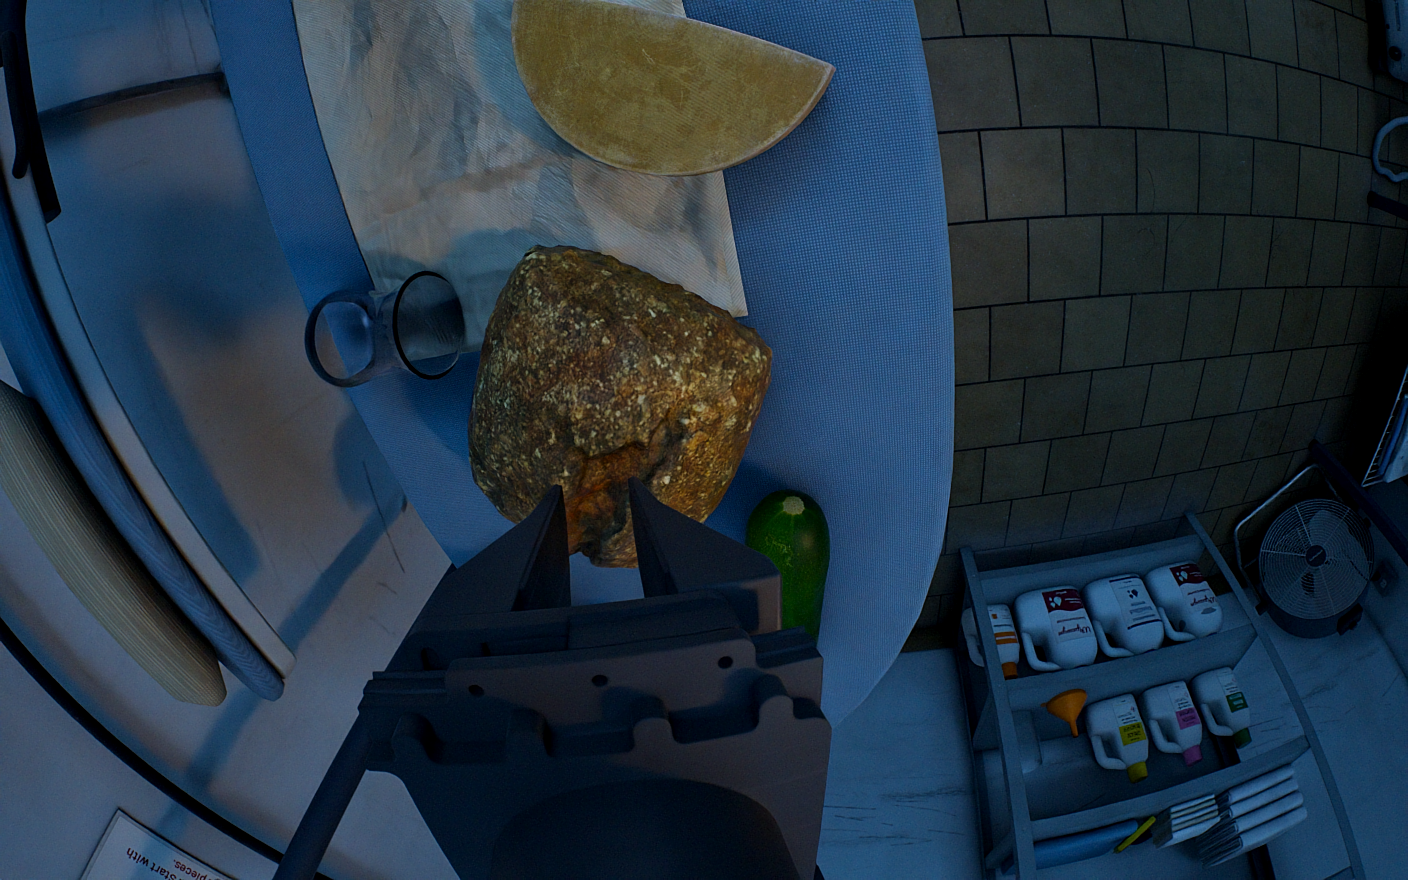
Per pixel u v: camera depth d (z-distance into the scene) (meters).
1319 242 0.720
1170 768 0.969
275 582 0.486
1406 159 0.438
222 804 0.323
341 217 0.255
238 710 0.390
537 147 0.221
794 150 0.209
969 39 0.780
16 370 0.148
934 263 0.226
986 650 1.186
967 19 0.756
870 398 0.271
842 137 0.202
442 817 0.068
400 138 0.223
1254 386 1.001
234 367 0.458
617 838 0.061
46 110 0.160
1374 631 0.804
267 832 0.363
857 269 0.234
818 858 1.166
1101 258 0.962
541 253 0.214
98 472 0.182
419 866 0.563
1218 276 0.887
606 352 0.205
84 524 0.176
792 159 0.211
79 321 0.169
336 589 0.578
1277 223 0.753
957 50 0.799
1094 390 1.143
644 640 0.080
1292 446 1.053
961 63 0.813
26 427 0.138
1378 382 0.818
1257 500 1.192
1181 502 1.265
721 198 0.226
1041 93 0.803
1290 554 1.070
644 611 0.088
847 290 0.241
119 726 0.242
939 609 1.679
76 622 0.229
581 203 0.235
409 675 0.076
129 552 0.215
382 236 0.257
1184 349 1.016
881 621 0.371
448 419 0.328
